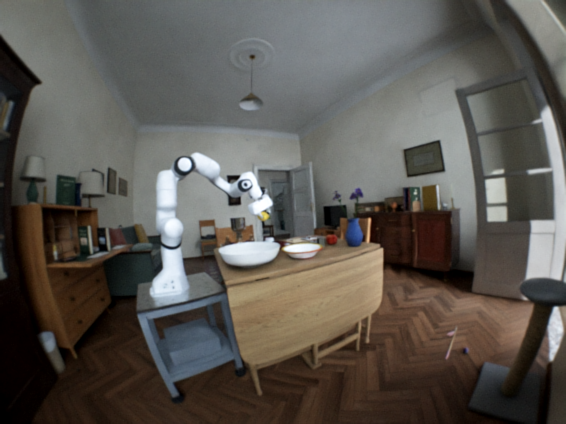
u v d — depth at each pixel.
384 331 1.167
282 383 0.789
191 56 1.879
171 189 0.825
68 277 0.733
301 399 0.668
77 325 0.671
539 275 0.744
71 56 0.746
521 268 0.904
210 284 0.918
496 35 0.956
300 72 2.590
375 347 1.012
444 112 1.899
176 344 0.717
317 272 0.823
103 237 1.078
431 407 0.446
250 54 2.080
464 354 0.682
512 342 0.555
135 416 0.374
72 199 0.935
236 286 0.650
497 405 0.261
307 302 0.791
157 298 0.691
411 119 2.365
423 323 1.135
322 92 3.204
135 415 0.380
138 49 1.432
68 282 0.720
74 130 1.159
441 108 1.923
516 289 0.910
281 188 9.428
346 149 3.693
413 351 0.877
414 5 1.154
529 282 0.391
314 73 2.627
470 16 1.007
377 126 2.949
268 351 0.685
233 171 4.407
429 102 2.058
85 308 0.836
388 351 0.943
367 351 0.989
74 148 1.212
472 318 0.969
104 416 0.282
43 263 0.520
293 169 4.919
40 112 0.604
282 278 0.740
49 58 0.485
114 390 0.466
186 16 1.239
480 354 0.619
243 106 2.181
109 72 1.532
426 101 2.094
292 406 0.624
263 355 0.672
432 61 1.842
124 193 2.769
